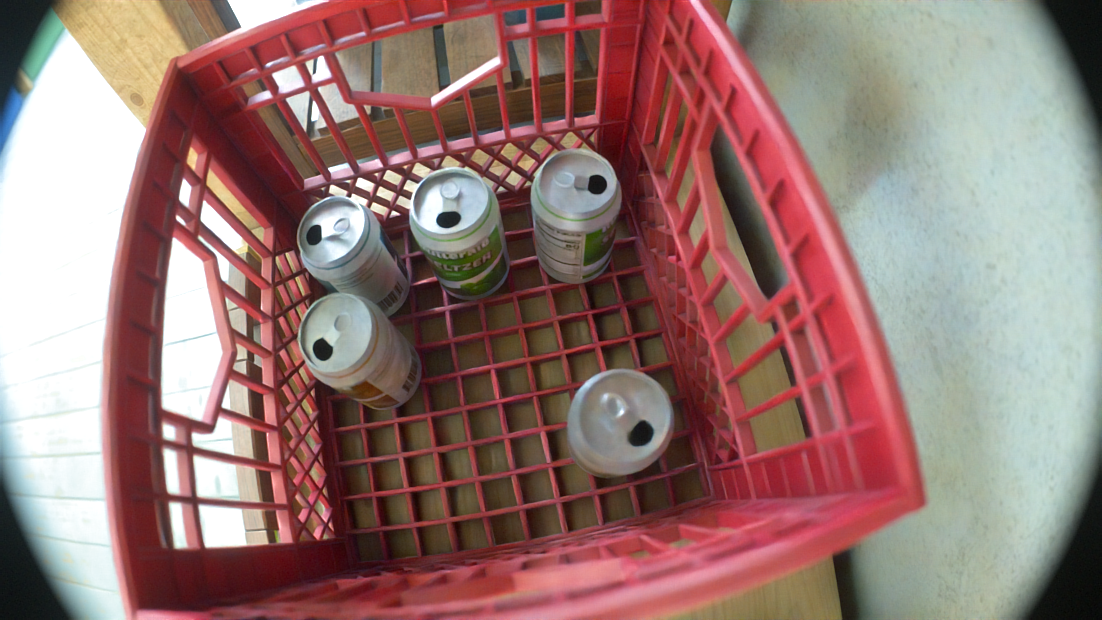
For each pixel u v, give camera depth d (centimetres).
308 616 16.0
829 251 18.1
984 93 18.2
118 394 16.7
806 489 23.0
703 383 38.8
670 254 41.1
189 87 26.0
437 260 37.9
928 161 24.7
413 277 47.9
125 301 18.5
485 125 65.3
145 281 20.9
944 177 23.6
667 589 13.9
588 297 47.5
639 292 47.5
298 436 36.3
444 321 46.9
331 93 60.0
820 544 14.0
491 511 39.4
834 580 36.6
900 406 15.5
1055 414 16.2
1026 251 17.9
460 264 38.1
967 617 21.4
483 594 23.0
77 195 80.6
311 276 46.6
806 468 22.8
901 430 15.2
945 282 25.4
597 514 39.3
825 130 35.3
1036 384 17.9
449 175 37.0
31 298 71.1
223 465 59.9
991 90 17.6
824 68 32.7
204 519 56.8
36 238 77.3
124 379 17.4
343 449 42.7
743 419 30.8
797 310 23.4
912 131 25.4
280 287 39.5
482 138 41.0
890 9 23.2
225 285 29.4
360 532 38.7
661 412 30.5
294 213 42.7
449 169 36.8
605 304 47.2
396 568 37.4
